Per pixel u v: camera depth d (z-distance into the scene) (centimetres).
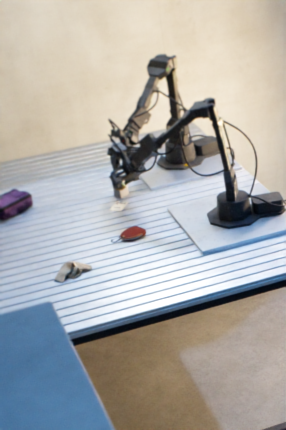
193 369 403.4
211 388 389.9
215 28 427.3
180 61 428.3
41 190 363.8
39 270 304.8
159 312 278.3
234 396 383.6
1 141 412.6
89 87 416.5
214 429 365.6
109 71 416.6
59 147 425.1
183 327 434.6
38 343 94.4
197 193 349.7
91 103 420.7
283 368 398.5
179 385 393.7
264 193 328.1
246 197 319.8
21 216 344.0
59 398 85.7
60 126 420.2
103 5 400.8
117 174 323.2
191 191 351.8
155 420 373.8
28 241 324.5
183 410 378.1
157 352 417.6
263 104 458.3
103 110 424.8
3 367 91.1
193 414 375.2
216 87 442.7
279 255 300.6
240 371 399.1
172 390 391.0
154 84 345.0
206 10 421.1
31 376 89.3
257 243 309.5
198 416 373.8
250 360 405.9
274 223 318.3
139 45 416.3
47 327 97.0
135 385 396.4
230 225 317.8
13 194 346.5
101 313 277.3
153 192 353.8
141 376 402.0
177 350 417.7
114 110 427.0
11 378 89.3
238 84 446.8
